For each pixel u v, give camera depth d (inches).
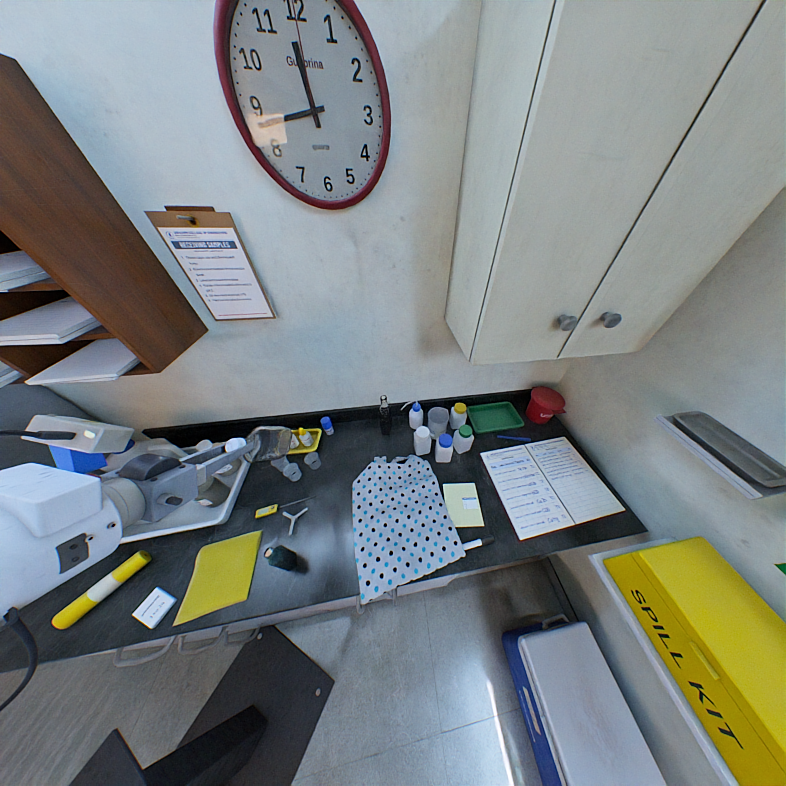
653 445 27.54
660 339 25.91
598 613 37.71
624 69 9.71
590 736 28.39
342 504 28.65
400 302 26.18
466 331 21.09
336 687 38.14
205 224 18.12
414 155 17.92
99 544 8.62
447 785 32.08
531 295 16.60
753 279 19.09
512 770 33.01
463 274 20.58
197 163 16.36
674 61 9.79
